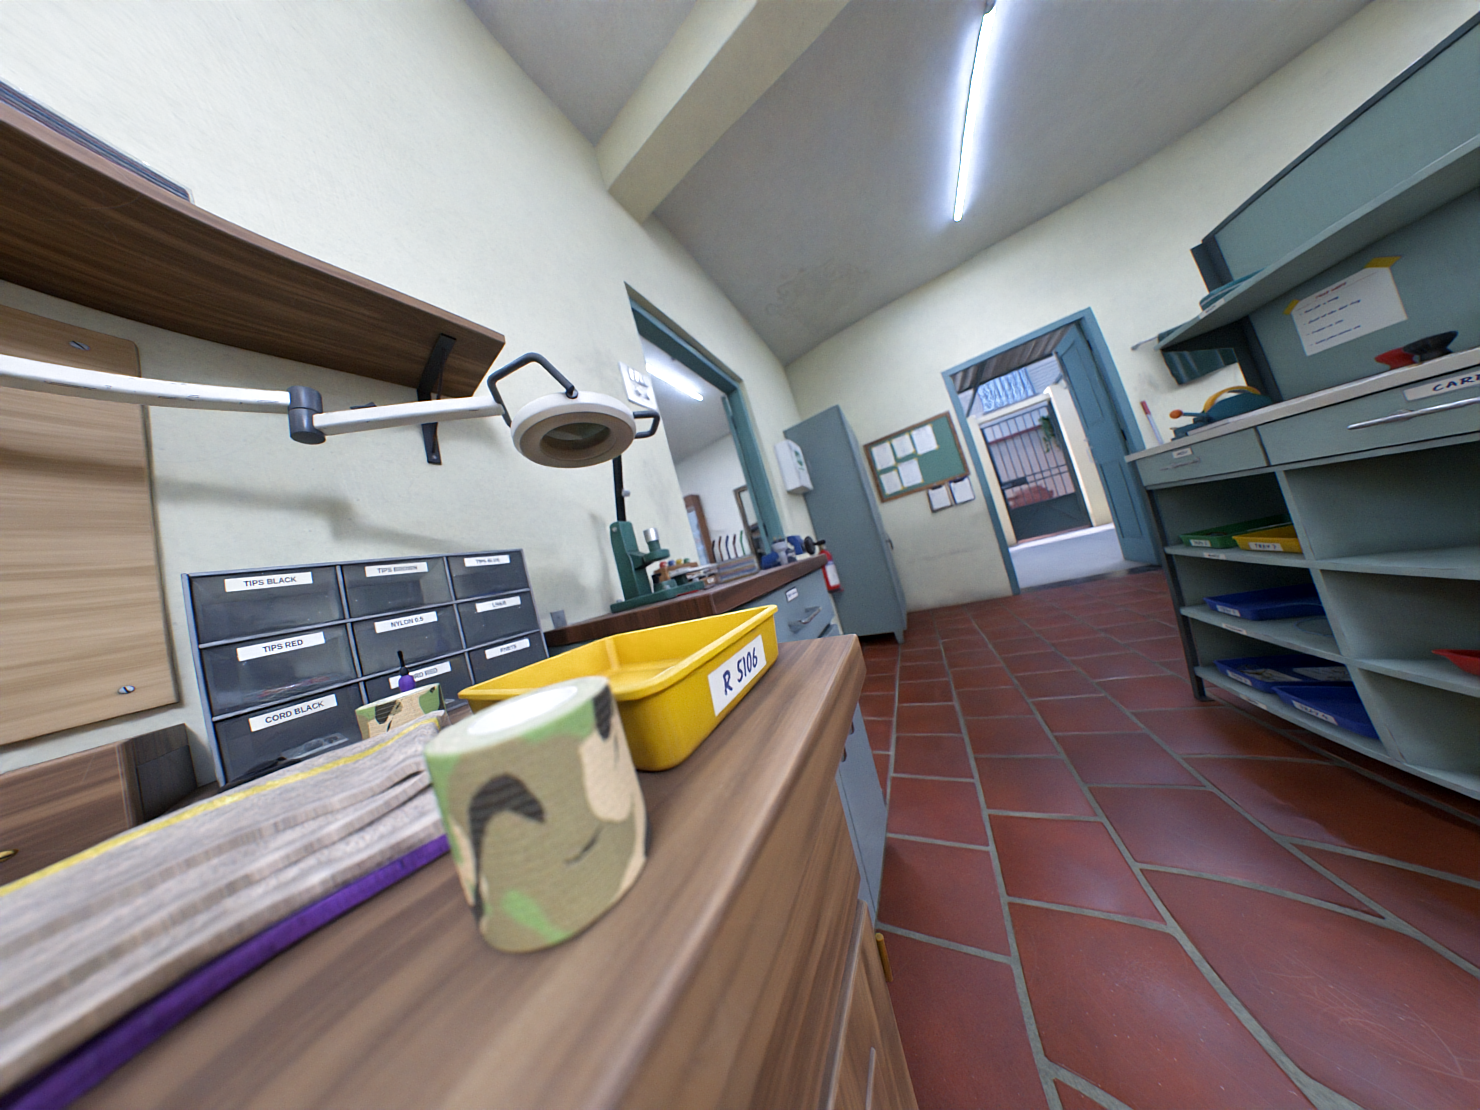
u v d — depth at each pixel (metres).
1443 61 0.519
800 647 0.253
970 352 2.574
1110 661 1.264
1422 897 0.438
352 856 0.086
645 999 0.050
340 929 0.076
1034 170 1.781
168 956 0.061
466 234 0.680
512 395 0.697
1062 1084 0.358
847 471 2.399
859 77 1.233
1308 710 0.620
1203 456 0.681
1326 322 0.636
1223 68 1.485
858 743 0.746
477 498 0.586
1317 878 0.465
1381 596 0.497
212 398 0.262
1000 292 2.394
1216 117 1.668
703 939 0.060
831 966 0.160
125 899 0.072
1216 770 0.668
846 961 0.189
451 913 0.077
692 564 0.950
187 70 0.370
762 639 0.211
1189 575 0.885
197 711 0.278
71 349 0.260
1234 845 0.527
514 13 0.878
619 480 0.633
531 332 0.780
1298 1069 0.344
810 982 0.140
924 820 0.854
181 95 0.360
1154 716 0.897
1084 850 0.622
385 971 0.063
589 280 1.029
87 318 0.276
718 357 1.854
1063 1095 0.351
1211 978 0.402
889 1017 0.209
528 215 0.862
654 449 1.094
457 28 0.785
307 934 0.076
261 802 0.108
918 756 1.122
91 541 0.247
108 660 0.241
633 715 0.123
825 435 2.457
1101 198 1.961
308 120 0.459
